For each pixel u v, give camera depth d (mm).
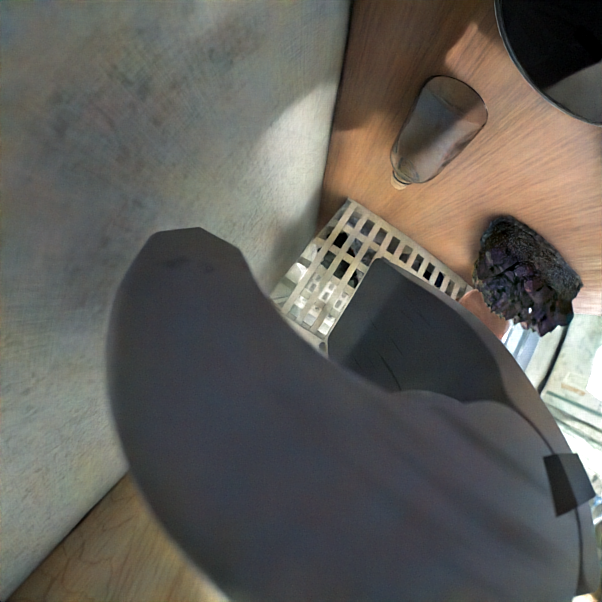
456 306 65
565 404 498
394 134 143
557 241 109
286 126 116
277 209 207
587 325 546
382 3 51
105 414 92
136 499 137
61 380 52
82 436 72
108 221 52
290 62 73
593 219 69
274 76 73
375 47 80
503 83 57
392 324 81
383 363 84
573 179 65
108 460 110
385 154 172
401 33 64
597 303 105
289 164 161
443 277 307
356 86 117
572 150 54
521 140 76
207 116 62
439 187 166
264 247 248
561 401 524
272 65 66
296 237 402
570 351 591
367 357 92
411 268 287
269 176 145
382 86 106
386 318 84
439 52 64
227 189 108
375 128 149
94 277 56
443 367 59
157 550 98
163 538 115
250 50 52
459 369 53
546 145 66
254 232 189
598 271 87
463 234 201
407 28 60
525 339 757
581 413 405
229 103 66
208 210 105
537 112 55
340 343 113
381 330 86
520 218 125
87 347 64
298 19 52
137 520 116
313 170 230
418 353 70
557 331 695
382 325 85
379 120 138
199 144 69
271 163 134
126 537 91
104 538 75
